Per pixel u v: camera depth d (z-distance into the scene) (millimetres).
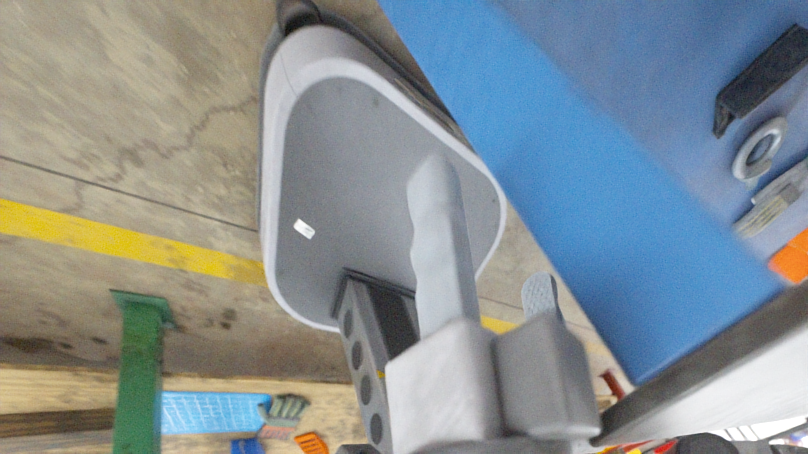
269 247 507
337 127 405
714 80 454
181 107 497
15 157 487
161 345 740
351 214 502
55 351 776
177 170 559
